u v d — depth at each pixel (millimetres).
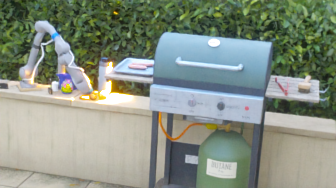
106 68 3965
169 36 3291
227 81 3118
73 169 4085
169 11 4030
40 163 4135
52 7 4224
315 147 3649
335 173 3661
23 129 4099
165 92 3157
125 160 3975
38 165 4143
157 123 3276
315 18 3930
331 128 3644
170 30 4067
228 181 3317
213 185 3343
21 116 4077
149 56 4276
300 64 3934
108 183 4044
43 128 4060
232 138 3334
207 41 3232
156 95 3174
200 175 3403
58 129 4035
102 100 3942
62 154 4076
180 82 3179
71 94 4038
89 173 4064
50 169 4128
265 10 4212
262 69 3076
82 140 4013
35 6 4384
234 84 3113
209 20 4174
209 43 3195
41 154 4115
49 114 4022
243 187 3370
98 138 3981
